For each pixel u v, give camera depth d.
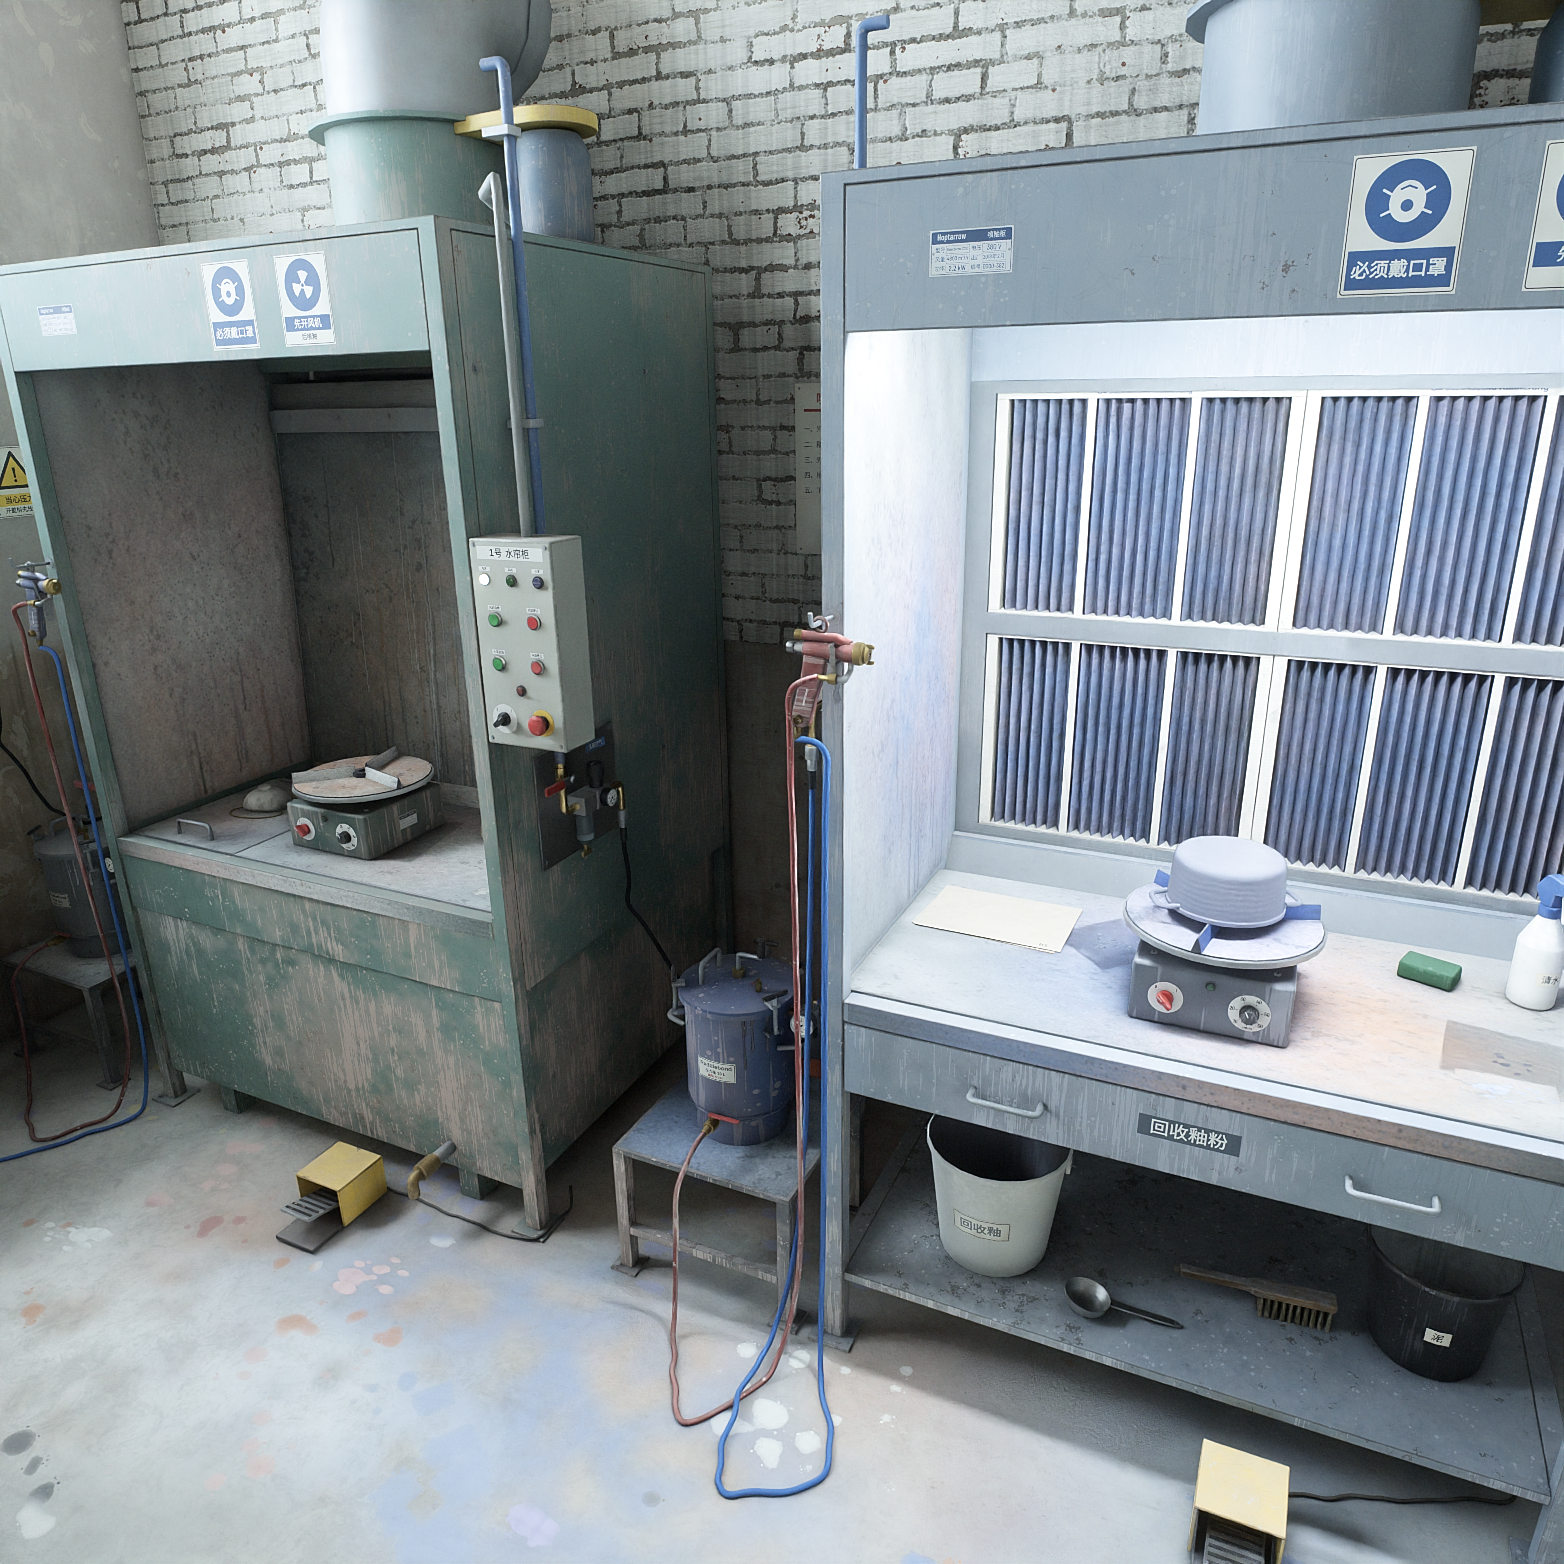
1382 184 1.333
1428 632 2.147
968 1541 1.881
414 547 3.053
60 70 3.208
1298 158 1.362
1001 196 1.519
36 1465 2.036
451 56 2.508
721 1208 2.678
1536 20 1.827
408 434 2.964
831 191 1.614
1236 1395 1.949
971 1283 2.212
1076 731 2.478
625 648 2.625
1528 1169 1.605
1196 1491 1.832
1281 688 2.263
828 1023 2.065
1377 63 1.704
